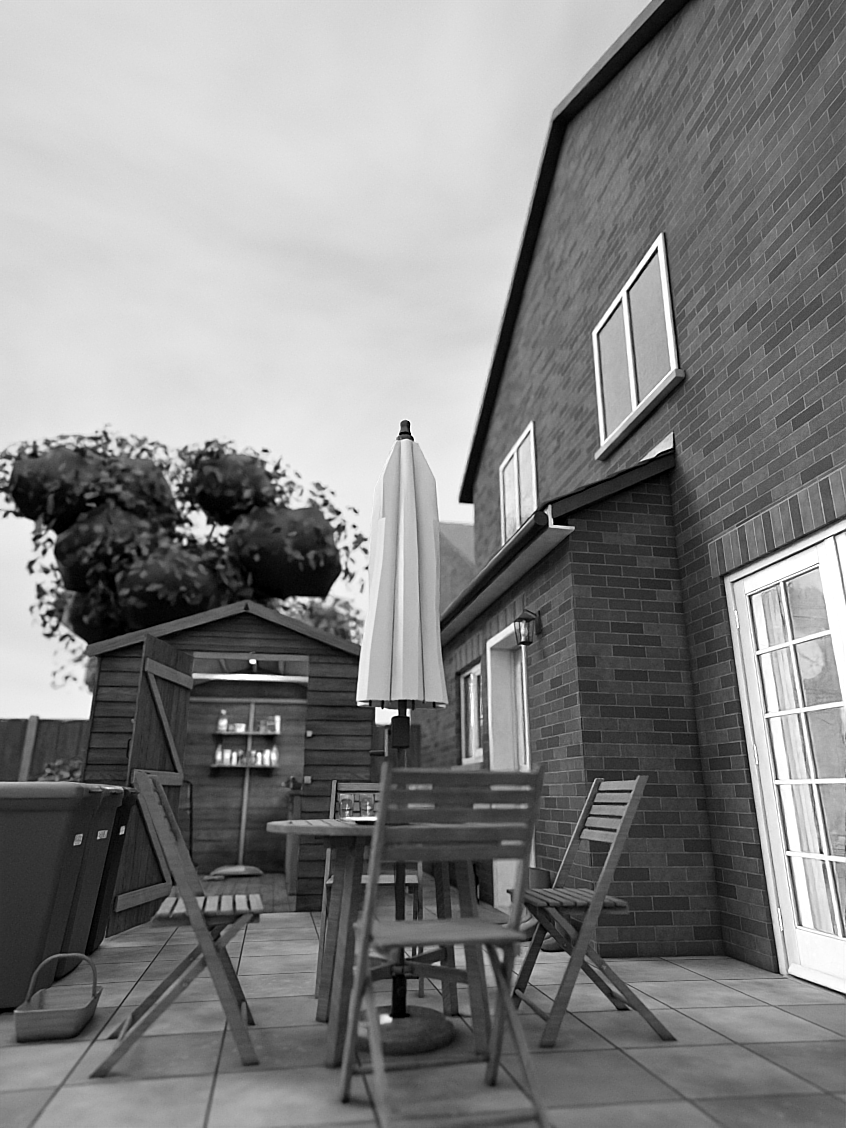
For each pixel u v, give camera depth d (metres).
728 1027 2.856
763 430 4.076
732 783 4.163
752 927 3.939
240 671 9.050
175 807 5.567
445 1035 2.601
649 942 4.101
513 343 8.935
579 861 4.321
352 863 2.624
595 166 6.729
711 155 4.806
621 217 6.098
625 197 6.049
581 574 4.707
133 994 3.298
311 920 5.217
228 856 8.412
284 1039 2.669
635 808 2.890
